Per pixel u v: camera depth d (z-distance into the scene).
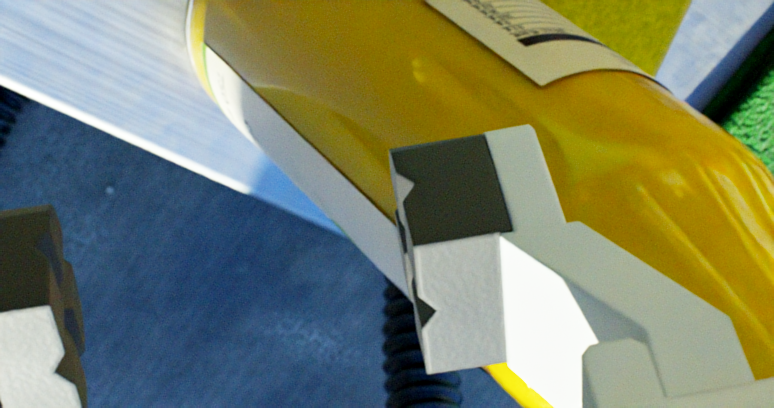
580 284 0.157
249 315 1.766
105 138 1.575
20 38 0.475
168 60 0.503
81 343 0.181
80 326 0.181
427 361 0.175
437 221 0.167
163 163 1.620
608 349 0.150
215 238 1.695
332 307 1.815
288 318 1.794
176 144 0.519
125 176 1.607
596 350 0.150
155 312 1.705
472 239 0.165
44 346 0.166
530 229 0.164
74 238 1.614
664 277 0.157
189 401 1.786
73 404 0.171
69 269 0.182
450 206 0.168
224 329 1.759
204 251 1.697
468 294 0.169
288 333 1.804
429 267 0.166
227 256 1.714
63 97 0.492
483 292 0.170
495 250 0.166
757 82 0.611
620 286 0.157
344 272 1.798
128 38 0.492
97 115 0.500
